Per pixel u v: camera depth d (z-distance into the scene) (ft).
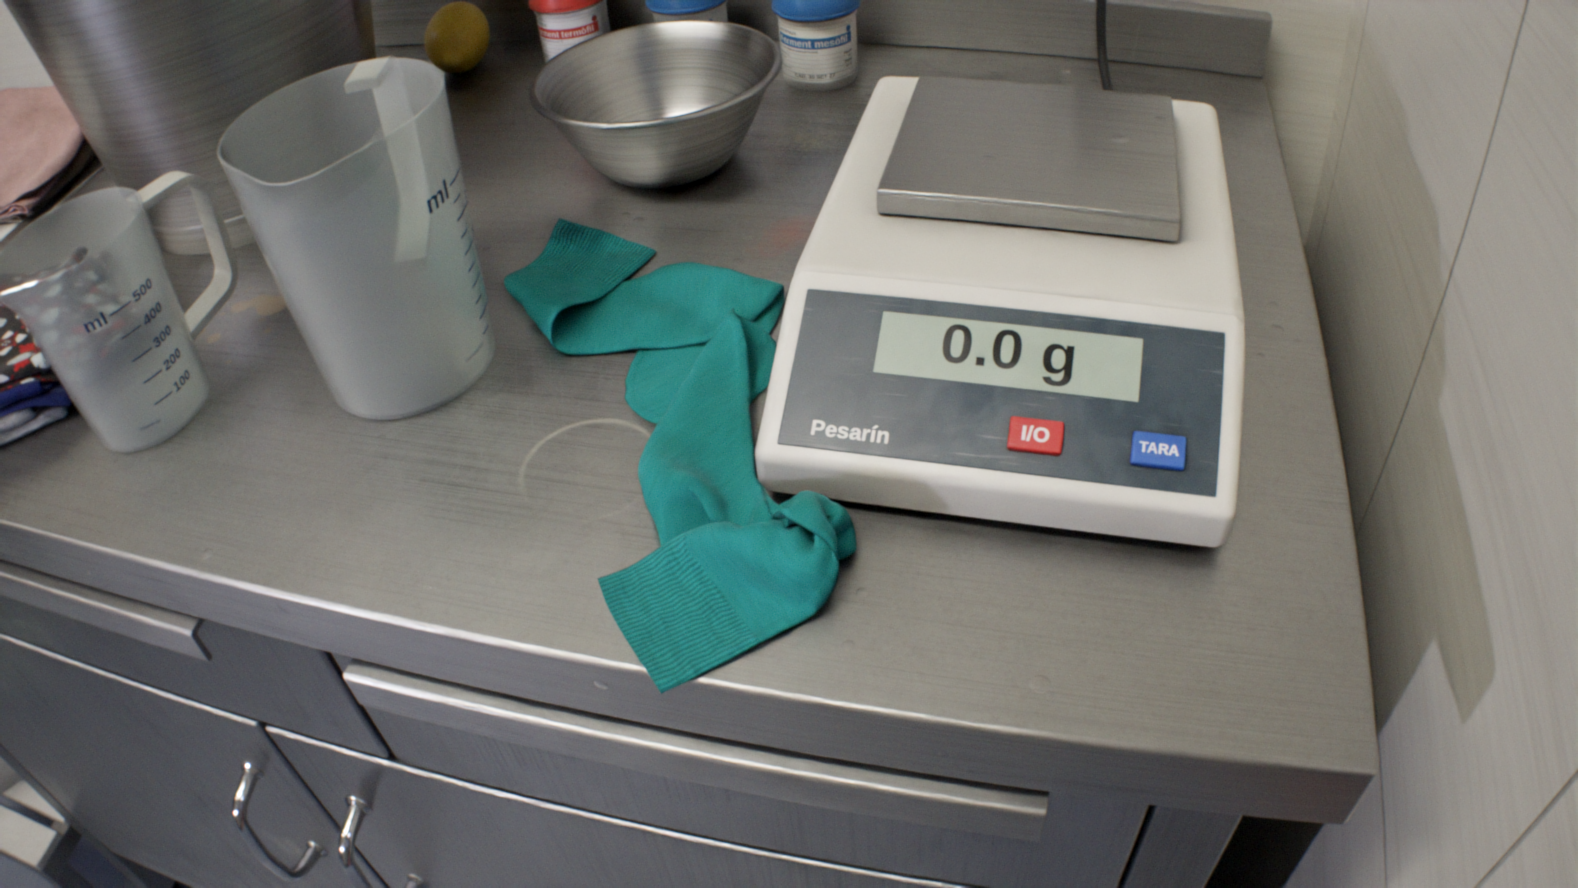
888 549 1.487
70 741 2.748
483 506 1.599
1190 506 1.380
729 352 1.735
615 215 2.172
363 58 2.270
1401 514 1.824
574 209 2.204
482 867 2.326
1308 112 2.601
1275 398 1.651
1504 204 1.421
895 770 1.423
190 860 3.225
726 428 1.643
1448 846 1.347
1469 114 1.575
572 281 1.986
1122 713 1.270
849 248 1.619
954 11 2.593
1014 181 1.639
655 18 2.544
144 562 1.565
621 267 2.005
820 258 1.605
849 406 1.504
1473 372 1.525
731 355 1.733
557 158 2.377
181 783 2.625
